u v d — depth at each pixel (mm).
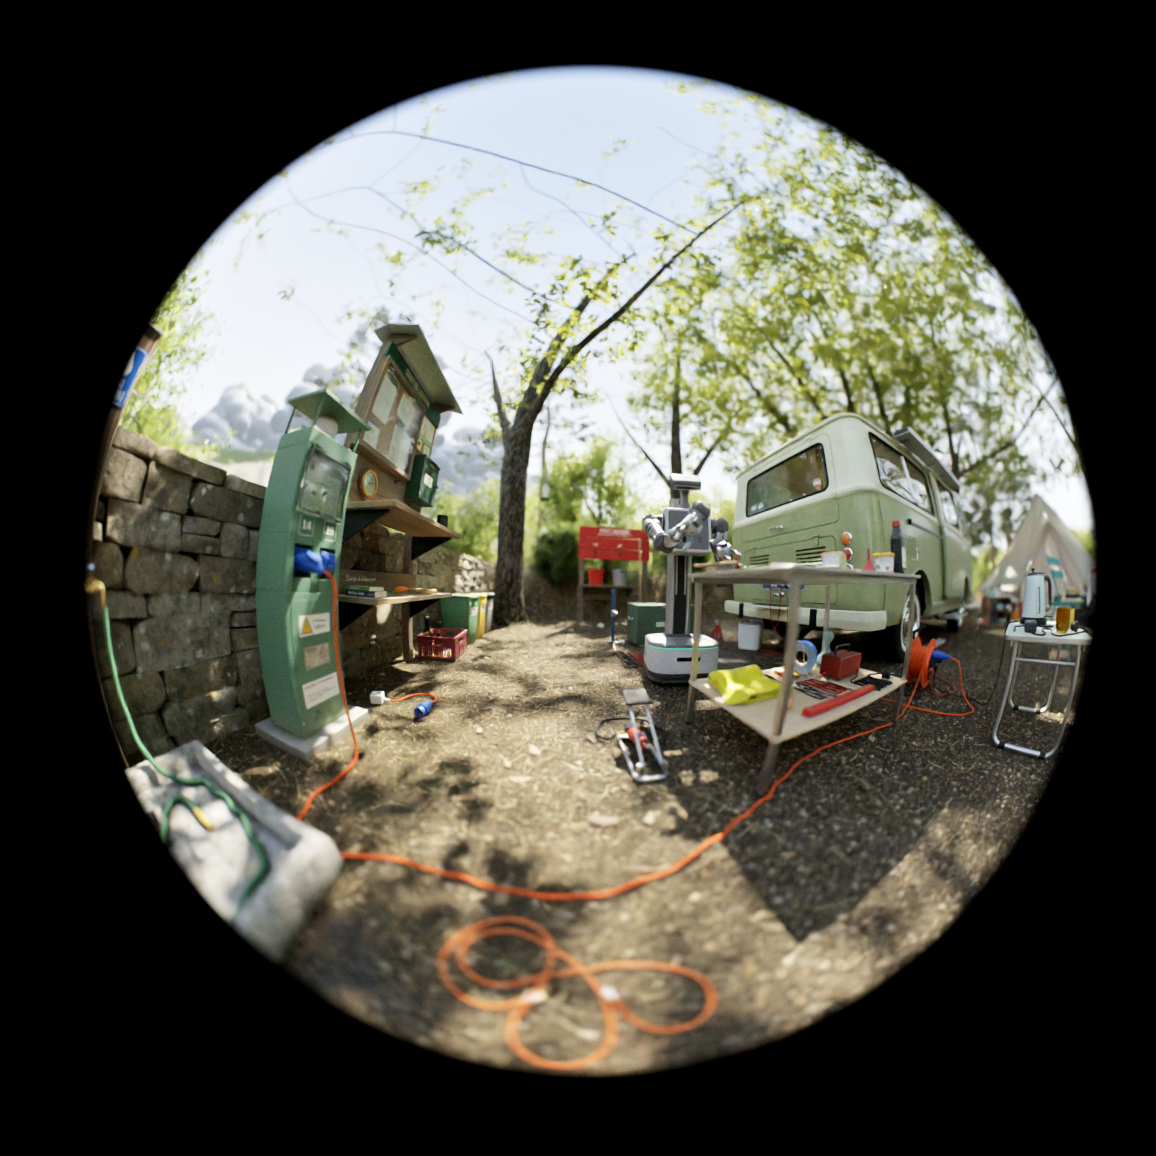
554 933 206
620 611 4959
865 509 1188
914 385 2883
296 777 367
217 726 271
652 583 5475
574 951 168
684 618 1797
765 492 2429
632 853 418
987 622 1324
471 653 2116
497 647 2412
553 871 362
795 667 1017
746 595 2461
